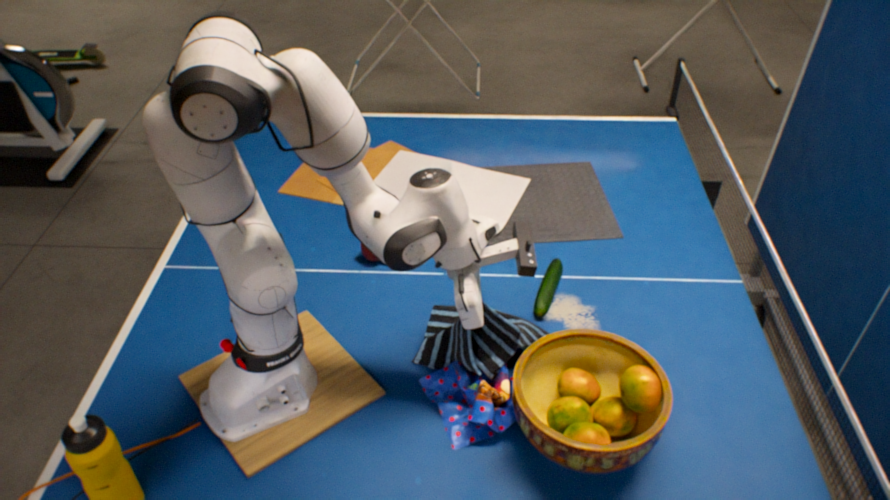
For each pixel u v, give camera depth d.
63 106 3.324
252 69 0.921
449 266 1.246
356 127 1.006
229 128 0.898
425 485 1.233
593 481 1.235
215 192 1.031
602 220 1.807
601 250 1.718
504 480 1.238
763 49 4.396
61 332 2.589
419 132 2.161
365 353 1.471
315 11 4.962
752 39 4.513
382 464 1.266
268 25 4.778
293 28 4.734
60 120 3.374
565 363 1.367
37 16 4.949
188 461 1.276
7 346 2.539
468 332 1.363
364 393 1.378
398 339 1.500
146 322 1.548
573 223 1.798
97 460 1.075
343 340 1.500
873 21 1.732
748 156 3.452
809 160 2.014
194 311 1.573
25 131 3.347
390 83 4.097
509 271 1.663
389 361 1.453
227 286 1.128
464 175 1.963
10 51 3.161
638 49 4.416
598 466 1.159
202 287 1.633
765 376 1.410
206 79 0.863
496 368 1.345
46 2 5.155
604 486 1.227
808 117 2.033
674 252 1.709
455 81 4.107
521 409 1.197
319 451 1.289
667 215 1.823
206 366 1.435
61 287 2.778
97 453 1.074
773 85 3.983
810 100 2.027
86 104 3.941
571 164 2.010
